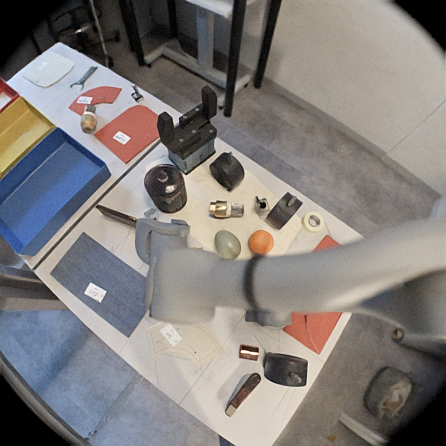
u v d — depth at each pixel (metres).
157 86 1.710
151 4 1.757
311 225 0.619
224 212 0.589
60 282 0.533
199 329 0.527
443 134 1.221
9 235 0.532
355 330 1.255
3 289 0.452
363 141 1.645
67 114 0.696
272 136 1.635
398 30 0.983
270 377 0.455
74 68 0.765
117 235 0.586
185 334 0.521
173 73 1.767
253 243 0.557
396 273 0.119
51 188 0.609
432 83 1.072
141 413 1.045
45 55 0.779
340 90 1.464
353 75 1.334
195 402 0.480
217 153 0.688
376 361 1.205
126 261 0.567
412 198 1.572
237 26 1.053
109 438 0.985
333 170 1.585
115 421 1.019
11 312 1.131
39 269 0.541
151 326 0.522
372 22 1.036
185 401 0.479
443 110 1.123
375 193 1.555
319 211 0.653
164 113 0.476
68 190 0.611
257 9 1.348
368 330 1.259
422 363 1.211
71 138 0.608
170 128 0.497
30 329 1.117
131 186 0.632
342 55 1.280
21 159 0.569
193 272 0.209
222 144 0.699
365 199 1.533
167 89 1.706
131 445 0.986
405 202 1.555
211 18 1.312
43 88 0.727
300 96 1.692
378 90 1.307
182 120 0.555
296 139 1.644
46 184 0.612
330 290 0.129
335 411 1.109
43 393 1.017
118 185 0.630
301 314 0.556
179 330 0.523
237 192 0.650
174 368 0.500
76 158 0.644
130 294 0.539
